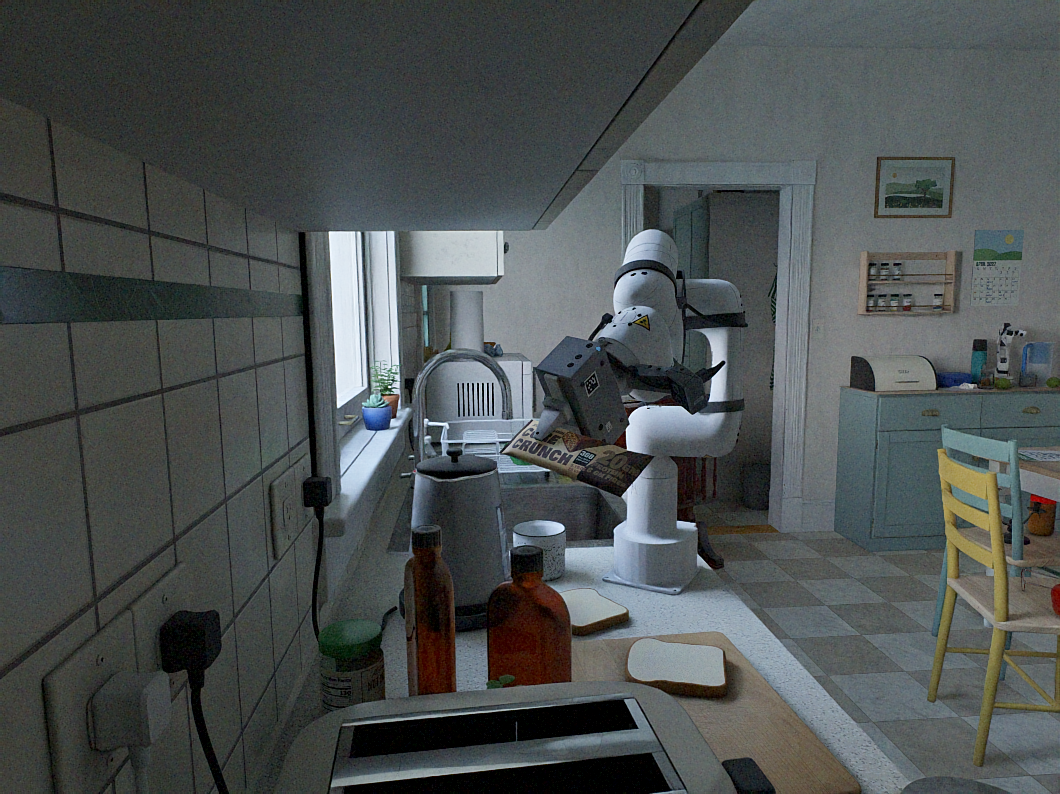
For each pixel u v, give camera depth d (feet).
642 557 3.656
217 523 1.951
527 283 13.085
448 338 13.101
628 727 1.449
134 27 0.830
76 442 1.269
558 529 3.962
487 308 13.086
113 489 1.395
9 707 1.072
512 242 12.967
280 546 2.497
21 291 1.116
